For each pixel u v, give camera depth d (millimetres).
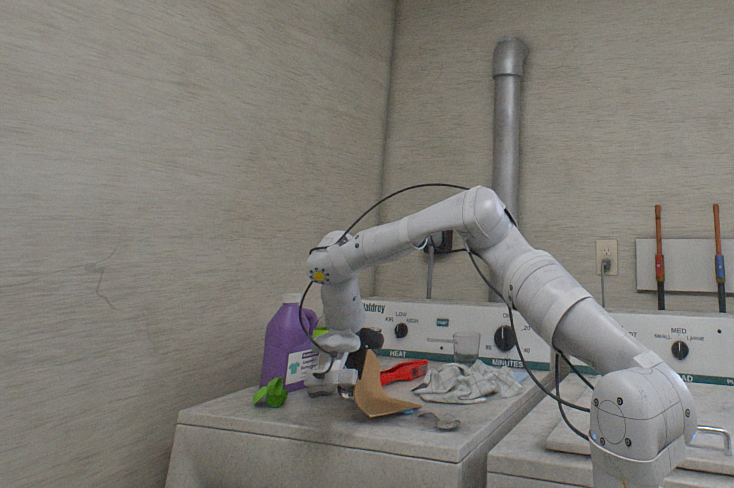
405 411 1091
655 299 1624
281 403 1140
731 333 1334
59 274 1013
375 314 1661
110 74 1116
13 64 967
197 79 1305
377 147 2017
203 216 1298
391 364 1519
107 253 1091
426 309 1610
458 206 865
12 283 948
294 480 998
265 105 1505
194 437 1090
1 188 941
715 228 1557
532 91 1919
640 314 1414
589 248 1725
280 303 1512
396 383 1321
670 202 1677
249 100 1452
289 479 1002
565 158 1821
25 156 974
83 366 1043
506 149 1793
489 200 856
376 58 2047
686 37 1784
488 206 848
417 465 931
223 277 1341
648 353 611
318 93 1720
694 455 846
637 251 1655
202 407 1136
